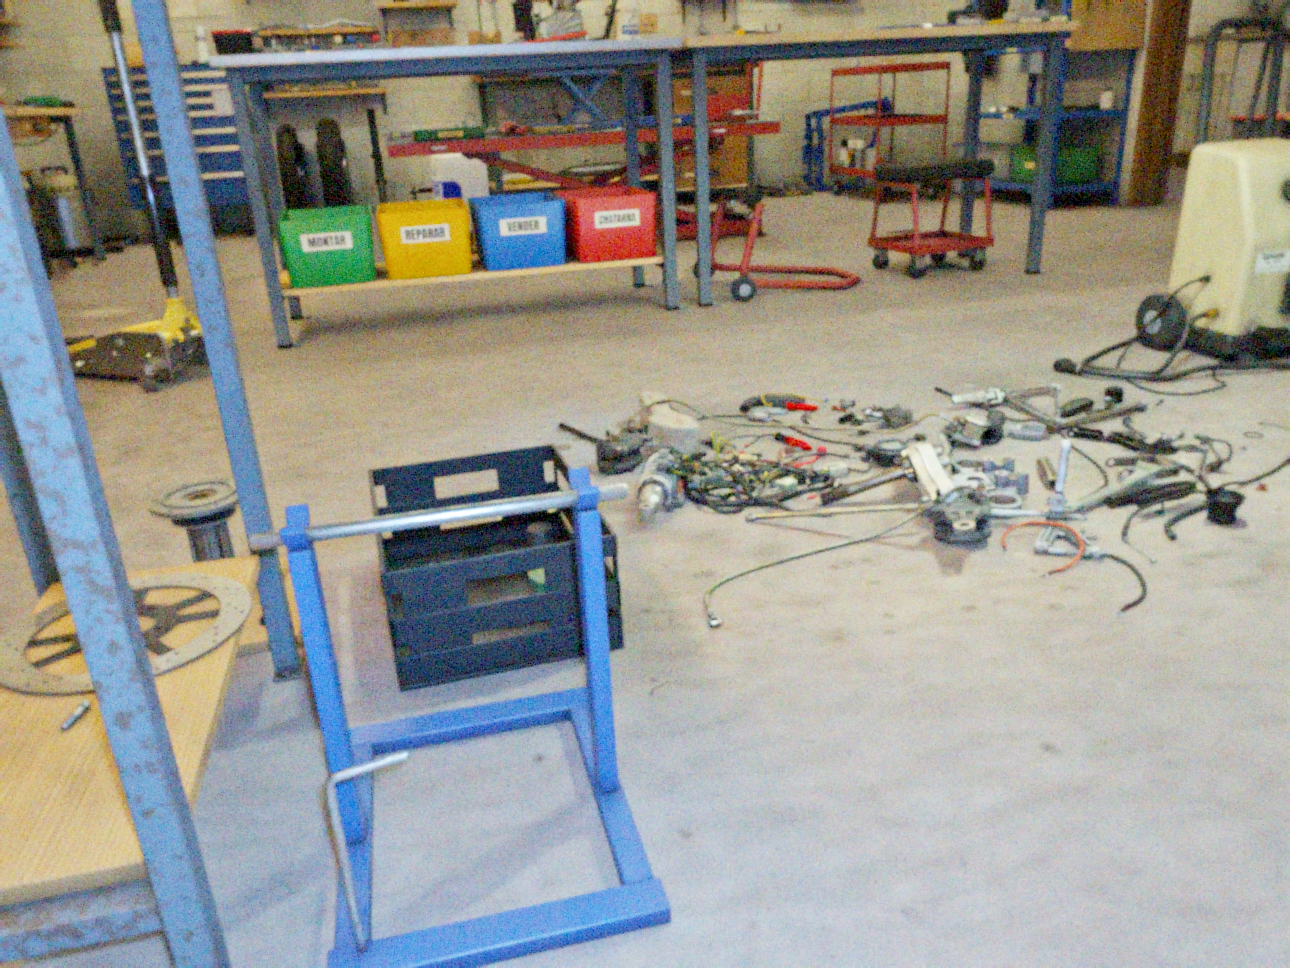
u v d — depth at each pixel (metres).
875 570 1.530
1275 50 2.469
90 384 2.871
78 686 0.977
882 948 0.861
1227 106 7.363
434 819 1.045
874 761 1.099
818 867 0.954
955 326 3.013
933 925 0.882
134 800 0.697
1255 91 2.572
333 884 0.965
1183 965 0.829
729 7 6.837
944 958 0.848
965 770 1.077
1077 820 0.996
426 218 3.167
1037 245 3.689
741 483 1.796
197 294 1.138
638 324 3.261
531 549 1.259
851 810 1.027
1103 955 0.843
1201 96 2.460
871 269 4.010
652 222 3.350
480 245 3.335
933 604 1.422
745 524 1.716
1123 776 1.055
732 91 6.442
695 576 1.541
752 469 1.875
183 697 0.957
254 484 1.229
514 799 1.069
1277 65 2.475
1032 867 0.940
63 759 0.873
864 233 4.985
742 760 1.112
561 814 1.043
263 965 0.877
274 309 3.128
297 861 0.997
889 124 5.977
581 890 0.941
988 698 1.200
